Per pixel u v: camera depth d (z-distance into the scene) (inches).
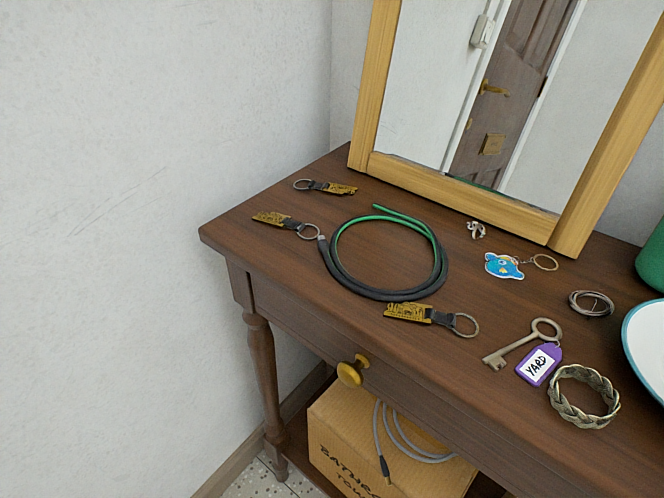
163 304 24.42
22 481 21.87
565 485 13.77
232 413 36.87
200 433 34.00
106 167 18.16
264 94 23.63
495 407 13.49
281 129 26.01
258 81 22.87
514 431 13.03
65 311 19.58
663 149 18.16
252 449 42.28
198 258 25.09
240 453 40.82
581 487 12.35
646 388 12.83
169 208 21.78
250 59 21.80
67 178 17.06
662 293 17.24
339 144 30.27
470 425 15.45
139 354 24.63
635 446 12.61
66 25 14.79
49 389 20.74
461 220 21.33
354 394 30.50
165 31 17.66
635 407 13.58
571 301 16.75
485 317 16.39
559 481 13.86
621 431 12.95
